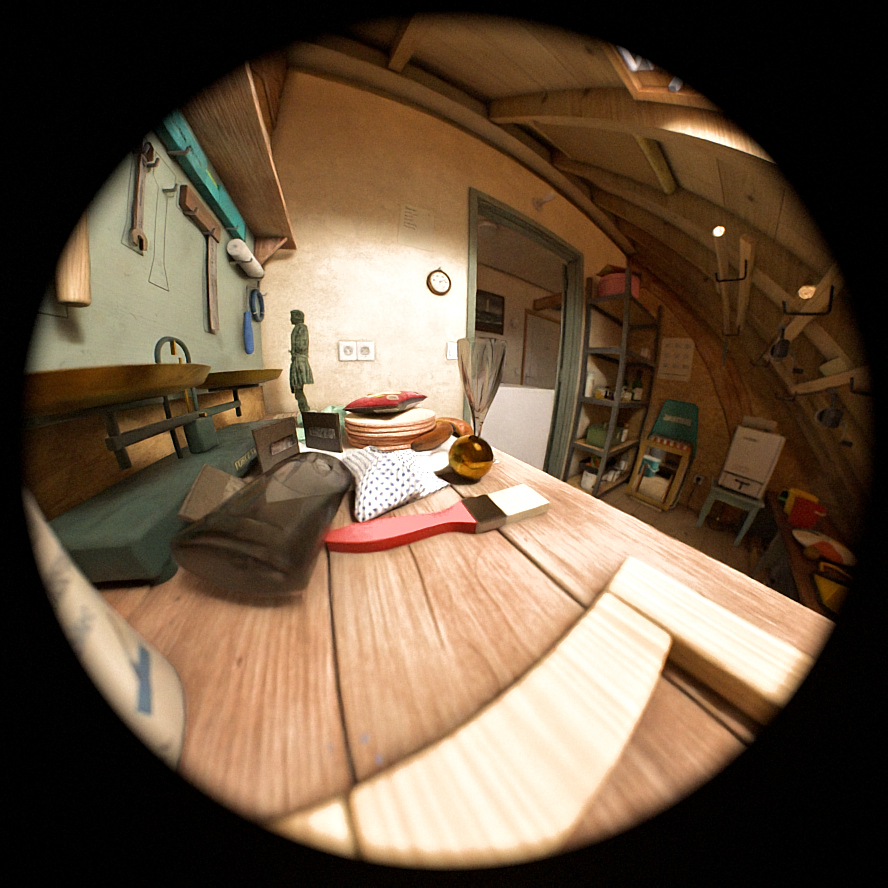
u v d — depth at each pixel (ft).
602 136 1.289
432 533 0.577
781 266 0.854
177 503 0.363
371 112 1.570
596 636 0.241
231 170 0.710
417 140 1.991
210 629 0.239
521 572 0.460
